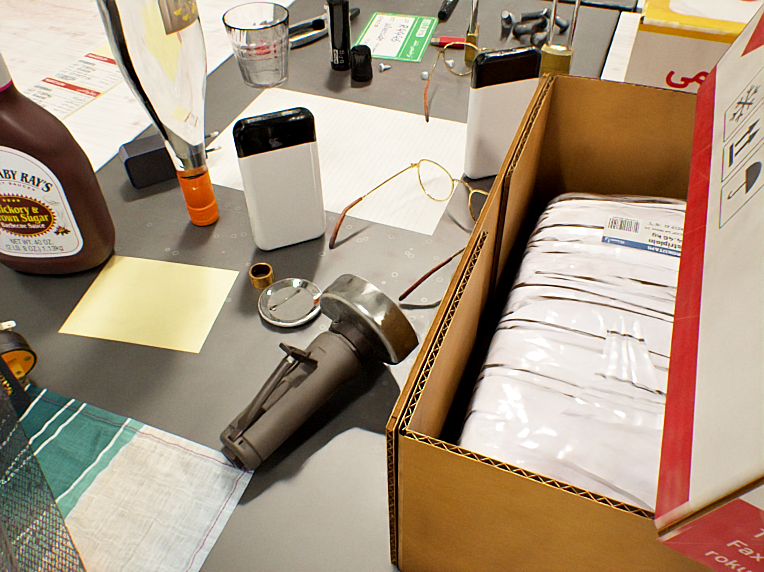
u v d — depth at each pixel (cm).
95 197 59.3
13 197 56.0
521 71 64.3
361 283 49.8
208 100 85.5
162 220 68.4
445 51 94.1
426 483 33.4
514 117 67.9
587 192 58.1
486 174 72.1
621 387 41.1
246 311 59.2
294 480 47.5
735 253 32.5
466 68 90.5
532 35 93.6
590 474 37.5
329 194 71.0
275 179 59.2
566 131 58.9
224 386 53.4
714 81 49.6
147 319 58.6
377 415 51.3
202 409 51.9
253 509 46.0
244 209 69.5
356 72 87.4
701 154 44.4
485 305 53.8
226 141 78.6
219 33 99.4
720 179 39.0
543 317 45.8
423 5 105.4
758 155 35.5
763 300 27.9
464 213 68.5
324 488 47.0
